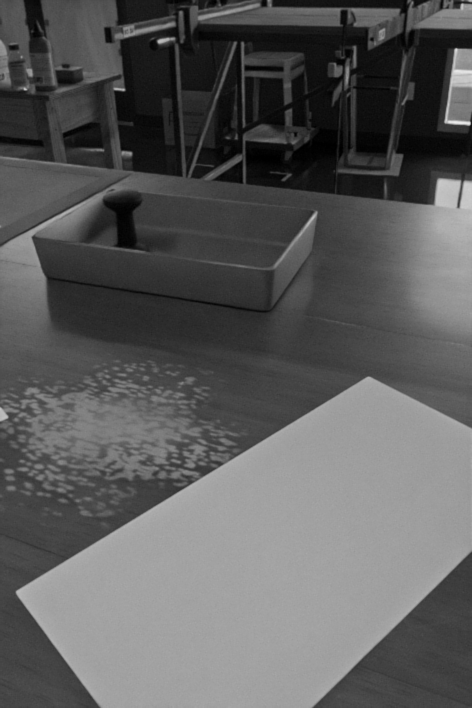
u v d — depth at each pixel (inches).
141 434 13.49
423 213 24.09
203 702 8.65
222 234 22.08
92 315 17.95
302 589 10.17
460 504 11.57
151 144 201.12
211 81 204.32
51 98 85.06
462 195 155.16
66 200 26.06
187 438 13.39
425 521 11.26
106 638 9.52
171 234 22.44
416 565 10.47
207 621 9.72
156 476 12.45
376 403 14.21
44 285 19.61
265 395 14.60
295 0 183.27
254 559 10.68
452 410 13.99
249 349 16.27
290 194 26.22
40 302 18.68
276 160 183.44
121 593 10.17
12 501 11.97
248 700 8.66
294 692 8.75
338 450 12.92
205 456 12.90
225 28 91.75
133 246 20.66
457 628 9.57
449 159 180.68
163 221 22.68
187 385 15.00
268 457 12.79
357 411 13.98
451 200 152.36
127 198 19.70
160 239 22.08
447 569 10.42
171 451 13.02
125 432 13.56
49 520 11.55
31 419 14.00
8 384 15.19
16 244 22.39
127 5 203.29
